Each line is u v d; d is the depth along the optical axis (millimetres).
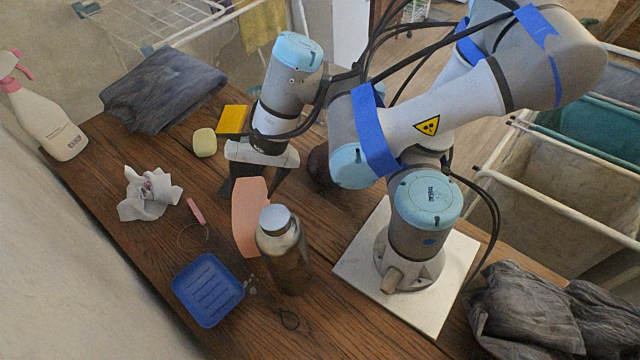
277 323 553
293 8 2078
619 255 895
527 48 297
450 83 339
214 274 604
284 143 488
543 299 474
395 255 527
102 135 856
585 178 898
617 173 837
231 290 587
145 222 687
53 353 175
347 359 515
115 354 245
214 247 644
